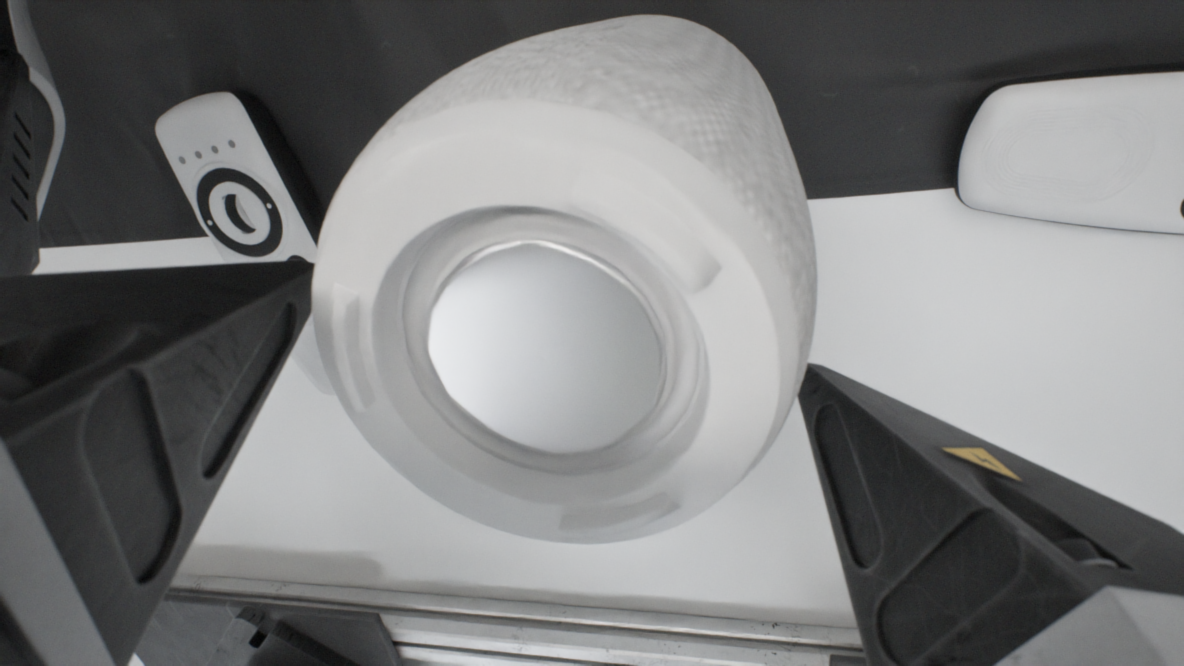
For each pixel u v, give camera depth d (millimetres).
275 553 421
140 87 264
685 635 364
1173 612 55
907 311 252
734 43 213
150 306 68
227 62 251
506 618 389
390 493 368
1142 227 203
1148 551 69
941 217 231
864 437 95
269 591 428
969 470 81
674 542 345
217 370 71
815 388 112
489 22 225
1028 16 195
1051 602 61
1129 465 269
